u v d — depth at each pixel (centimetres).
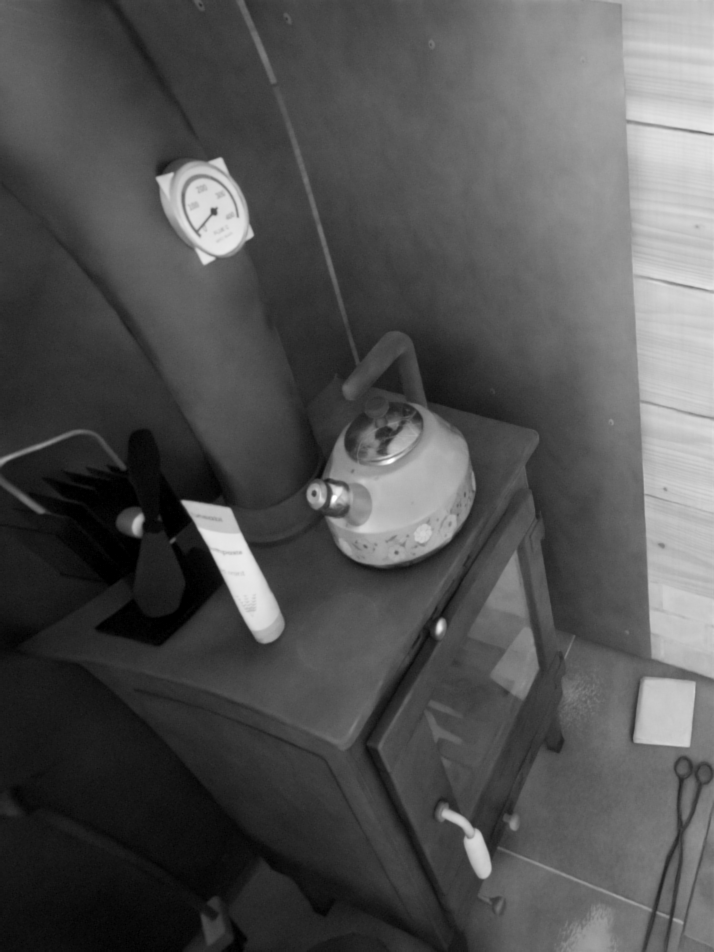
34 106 61.5
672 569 143.3
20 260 84.7
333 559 86.2
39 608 90.5
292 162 110.5
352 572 84.9
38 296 85.8
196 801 113.0
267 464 82.4
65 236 66.8
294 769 82.2
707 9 85.3
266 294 109.7
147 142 64.6
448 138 101.8
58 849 99.1
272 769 84.8
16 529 70.3
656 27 88.2
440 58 95.4
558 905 126.6
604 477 130.0
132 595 81.7
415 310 121.9
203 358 73.2
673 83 91.4
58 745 95.5
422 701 85.0
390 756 79.9
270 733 79.1
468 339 121.8
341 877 101.3
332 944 98.9
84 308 88.5
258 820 98.7
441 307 119.7
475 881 109.1
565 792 140.4
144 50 65.7
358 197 112.4
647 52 90.2
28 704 92.2
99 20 62.4
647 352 115.7
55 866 99.5
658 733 147.8
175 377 74.2
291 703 73.0
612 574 144.8
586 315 111.5
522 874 129.9
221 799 99.1
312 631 79.1
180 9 94.6
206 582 82.1
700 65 89.2
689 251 103.6
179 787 109.8
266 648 77.3
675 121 94.0
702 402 117.8
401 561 83.7
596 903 127.1
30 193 64.9
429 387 131.2
